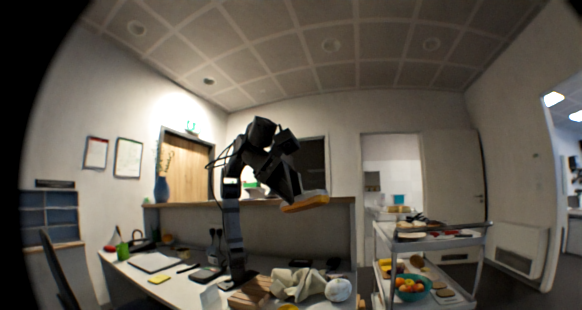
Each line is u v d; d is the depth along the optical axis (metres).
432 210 2.169
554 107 1.470
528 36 0.612
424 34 1.183
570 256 1.051
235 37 1.180
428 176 2.184
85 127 0.577
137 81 1.005
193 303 0.387
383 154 4.366
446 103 2.166
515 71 0.981
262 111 2.666
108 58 0.570
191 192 2.129
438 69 1.689
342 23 1.174
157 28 0.704
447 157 2.080
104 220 0.840
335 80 2.147
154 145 1.422
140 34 0.651
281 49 1.482
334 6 0.976
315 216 0.880
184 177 1.994
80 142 0.556
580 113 1.154
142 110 1.175
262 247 0.933
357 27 1.217
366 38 1.361
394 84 2.176
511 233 1.281
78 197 0.509
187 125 1.872
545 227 0.909
